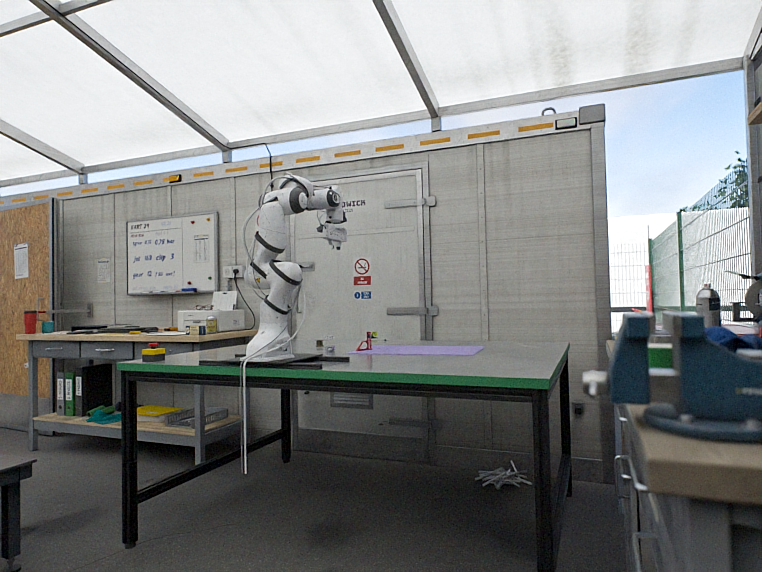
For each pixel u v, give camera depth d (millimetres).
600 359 2889
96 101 3503
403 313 3333
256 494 2830
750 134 2573
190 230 4000
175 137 3922
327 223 2555
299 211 2156
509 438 3084
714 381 649
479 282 3170
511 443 3079
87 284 4454
